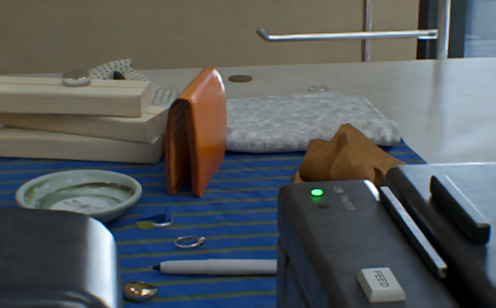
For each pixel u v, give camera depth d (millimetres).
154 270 745
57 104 946
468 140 1020
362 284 407
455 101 1146
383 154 913
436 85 1208
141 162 952
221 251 775
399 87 1200
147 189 895
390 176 513
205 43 2045
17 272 282
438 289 407
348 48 2088
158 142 958
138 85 964
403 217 461
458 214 444
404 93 1176
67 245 303
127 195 841
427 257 427
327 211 481
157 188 897
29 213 321
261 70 1272
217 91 922
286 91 1184
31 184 842
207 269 731
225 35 2045
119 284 308
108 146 952
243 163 956
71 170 868
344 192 504
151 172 934
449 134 1038
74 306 274
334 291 407
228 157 971
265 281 728
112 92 942
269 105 1077
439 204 471
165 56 2042
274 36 1338
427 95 1169
